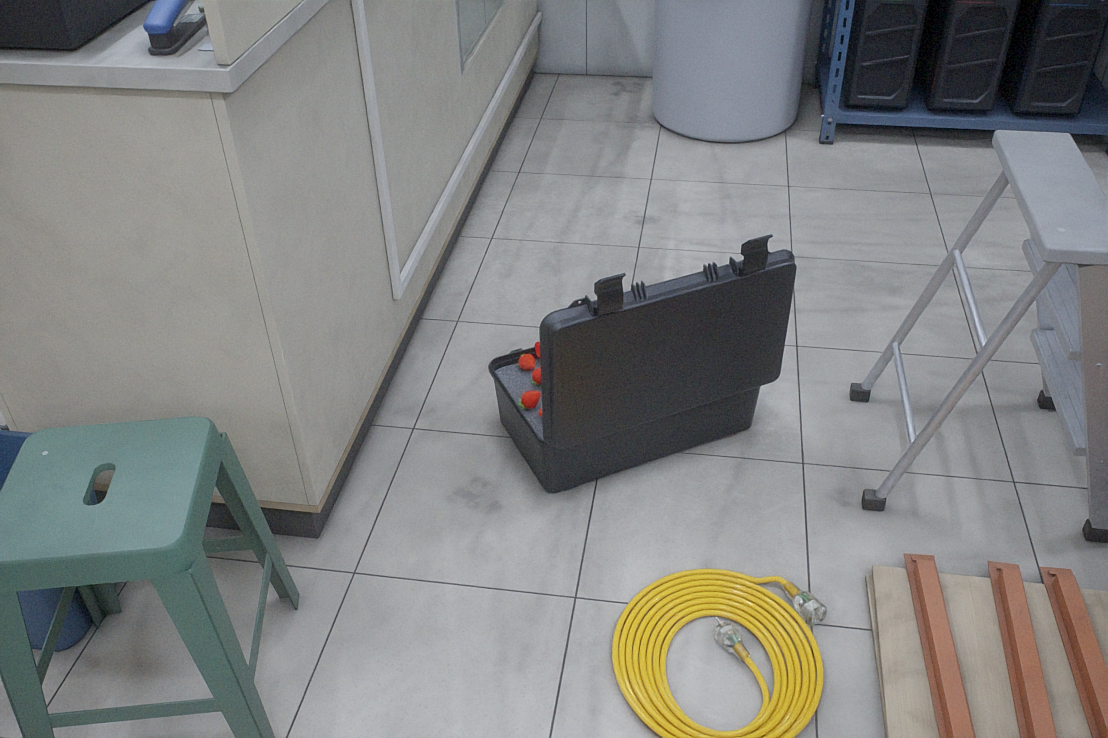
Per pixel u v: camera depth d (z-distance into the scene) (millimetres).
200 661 1356
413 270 2221
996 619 1656
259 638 1508
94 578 1258
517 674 1622
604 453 1927
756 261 1719
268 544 1619
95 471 1367
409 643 1676
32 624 1623
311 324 1699
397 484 1979
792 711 1546
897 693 1550
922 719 1513
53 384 1716
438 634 1689
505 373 2042
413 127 2185
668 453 2010
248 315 1553
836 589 1745
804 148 3129
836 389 2181
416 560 1821
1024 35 2955
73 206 1480
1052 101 2982
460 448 2058
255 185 1447
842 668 1616
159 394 1690
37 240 1530
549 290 2520
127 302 1577
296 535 1872
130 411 1726
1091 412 1651
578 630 1689
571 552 1827
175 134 1378
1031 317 2378
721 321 1784
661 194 2910
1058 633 1631
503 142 3215
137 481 1345
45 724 1393
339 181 1774
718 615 1699
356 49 1805
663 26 3079
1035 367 2226
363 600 1750
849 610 1708
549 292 2513
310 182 1646
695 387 1856
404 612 1727
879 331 2348
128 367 1663
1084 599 1684
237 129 1379
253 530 1632
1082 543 1814
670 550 1825
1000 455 2003
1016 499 1906
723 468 1993
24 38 1356
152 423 1440
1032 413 2103
